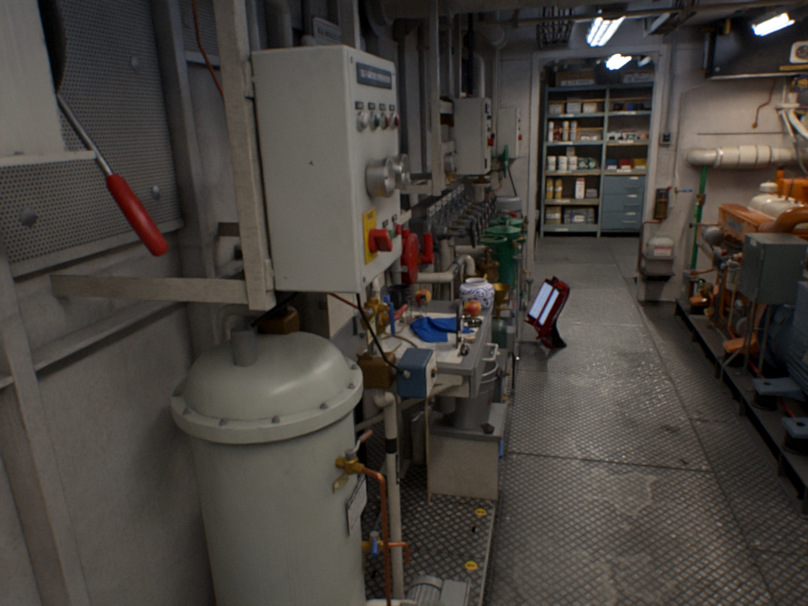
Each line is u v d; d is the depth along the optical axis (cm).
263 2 172.5
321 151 86.6
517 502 240.6
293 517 111.8
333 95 83.7
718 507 233.0
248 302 95.6
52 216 101.0
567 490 247.2
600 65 737.1
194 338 147.0
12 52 63.8
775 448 270.2
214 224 155.8
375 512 237.6
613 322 447.5
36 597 104.2
